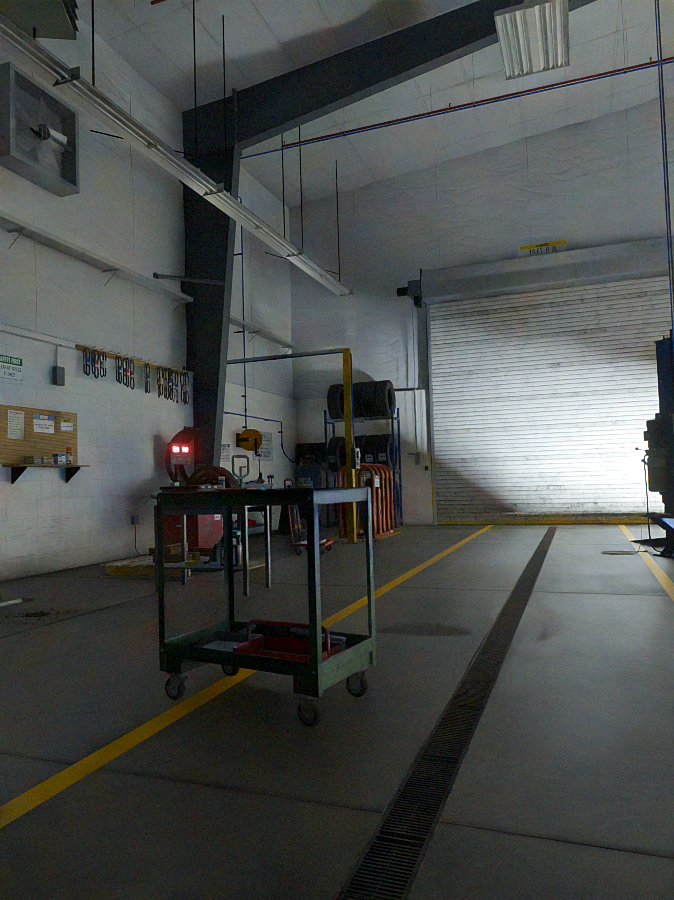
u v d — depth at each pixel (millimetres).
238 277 11853
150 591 5675
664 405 7054
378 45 9205
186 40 8824
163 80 9556
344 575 6292
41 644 3862
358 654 2658
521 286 11749
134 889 1492
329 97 9442
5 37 5152
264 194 13013
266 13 8530
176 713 2630
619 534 9610
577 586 5309
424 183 13073
